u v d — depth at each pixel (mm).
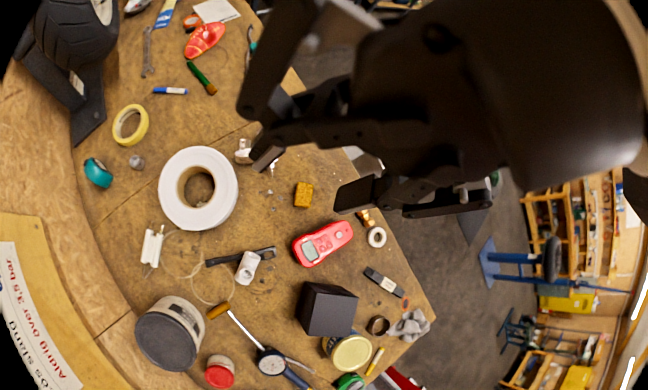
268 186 444
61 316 81
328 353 398
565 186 1941
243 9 458
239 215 415
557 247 1345
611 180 1243
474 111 57
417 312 539
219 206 354
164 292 329
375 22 51
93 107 267
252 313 396
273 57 55
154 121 355
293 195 463
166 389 212
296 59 1468
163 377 233
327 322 364
